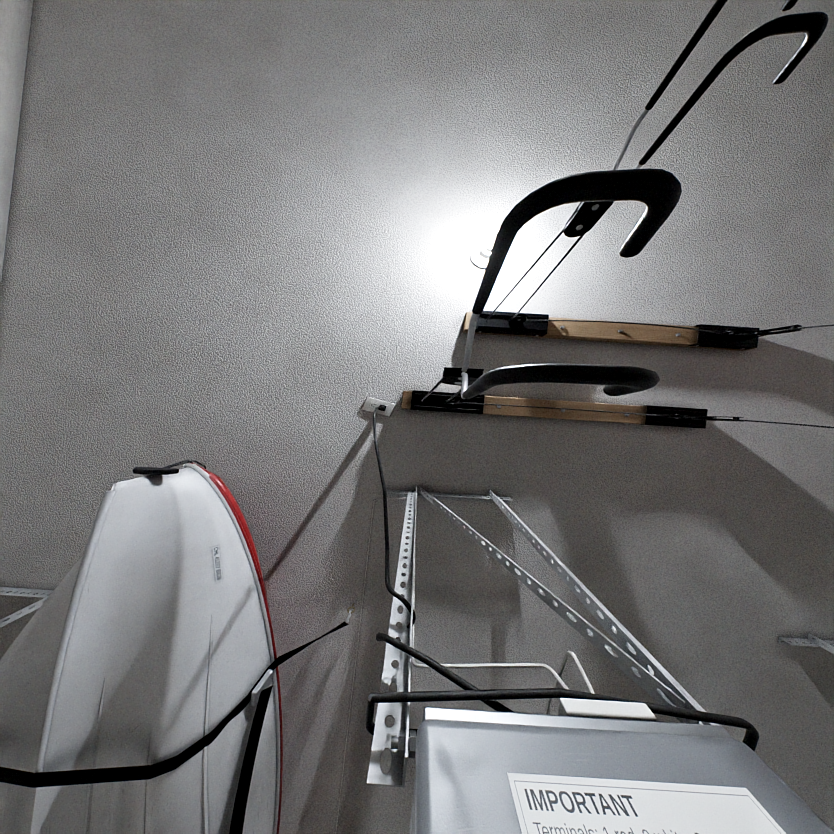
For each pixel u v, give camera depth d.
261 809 0.610
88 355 0.912
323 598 0.912
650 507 0.912
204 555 0.618
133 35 0.912
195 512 0.644
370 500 0.912
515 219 0.097
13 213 0.912
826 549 0.912
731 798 0.162
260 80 0.912
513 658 0.912
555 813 0.151
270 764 0.642
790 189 0.912
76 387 0.912
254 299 0.912
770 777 0.173
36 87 0.912
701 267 0.912
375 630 0.912
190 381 0.912
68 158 0.912
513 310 0.912
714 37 0.912
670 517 0.912
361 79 0.912
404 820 0.912
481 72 0.912
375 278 0.912
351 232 0.912
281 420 0.912
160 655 0.539
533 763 0.173
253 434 0.912
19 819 0.502
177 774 0.485
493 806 0.152
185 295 0.912
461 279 0.912
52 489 0.912
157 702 0.513
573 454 0.912
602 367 0.080
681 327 0.815
